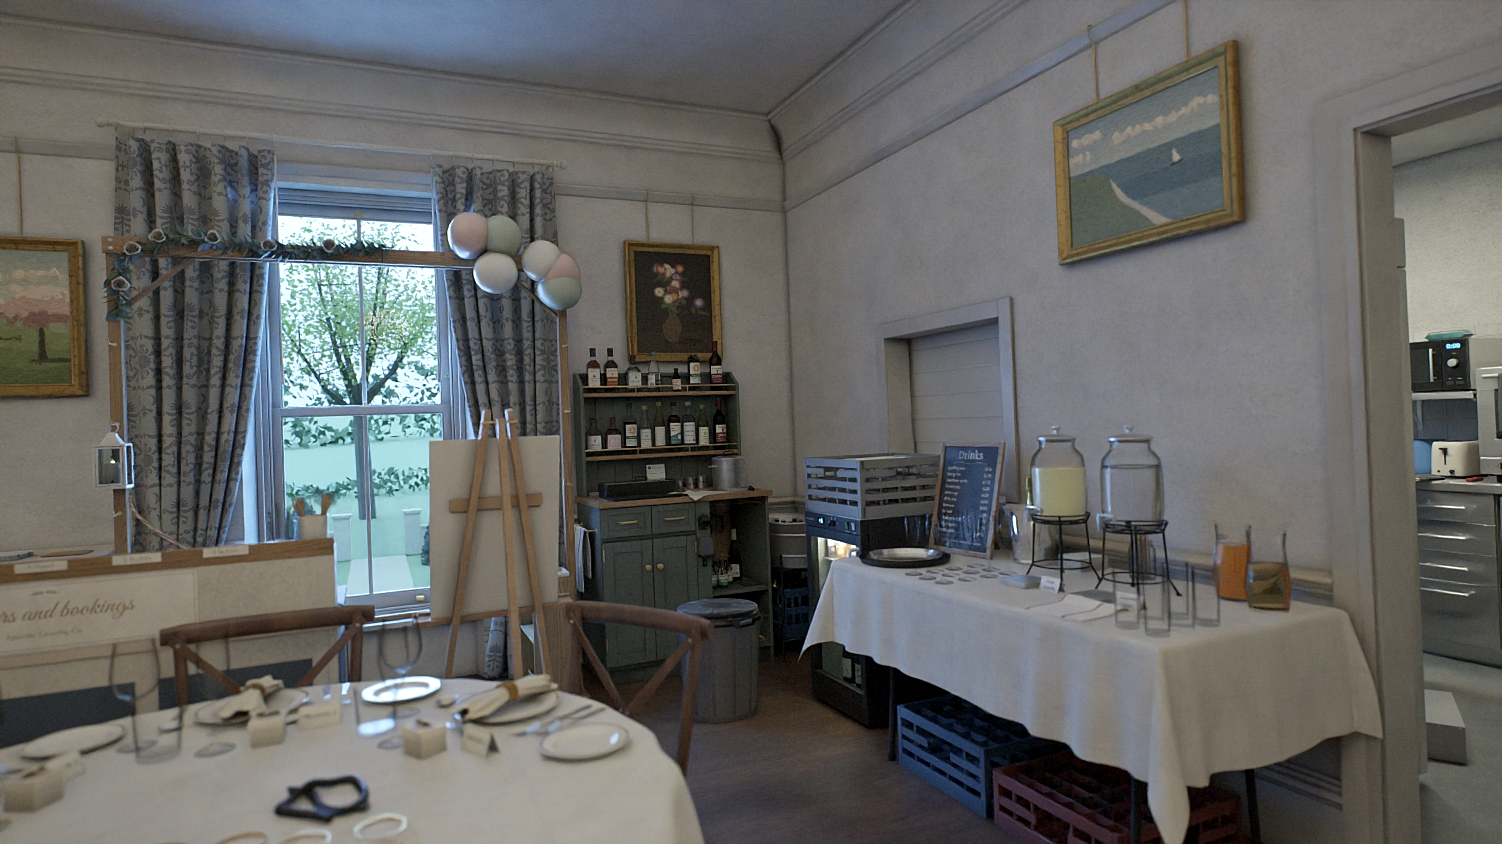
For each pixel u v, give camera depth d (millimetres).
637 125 4900
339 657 2330
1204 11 2653
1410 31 2135
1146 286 2883
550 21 3833
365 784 1342
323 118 4268
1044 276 3316
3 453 3712
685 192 5073
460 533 2738
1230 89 2534
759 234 5272
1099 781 2669
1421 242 4827
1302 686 2168
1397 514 2281
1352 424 2275
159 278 3563
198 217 3908
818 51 4250
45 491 3770
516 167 4661
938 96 3891
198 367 3954
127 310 3436
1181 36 2731
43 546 3763
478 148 4579
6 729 1980
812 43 4157
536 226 4518
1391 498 2271
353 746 1540
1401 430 2297
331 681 2267
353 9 3660
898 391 4374
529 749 1494
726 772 3184
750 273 5240
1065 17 3177
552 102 4645
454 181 4415
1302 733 2142
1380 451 2255
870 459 3791
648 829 1181
